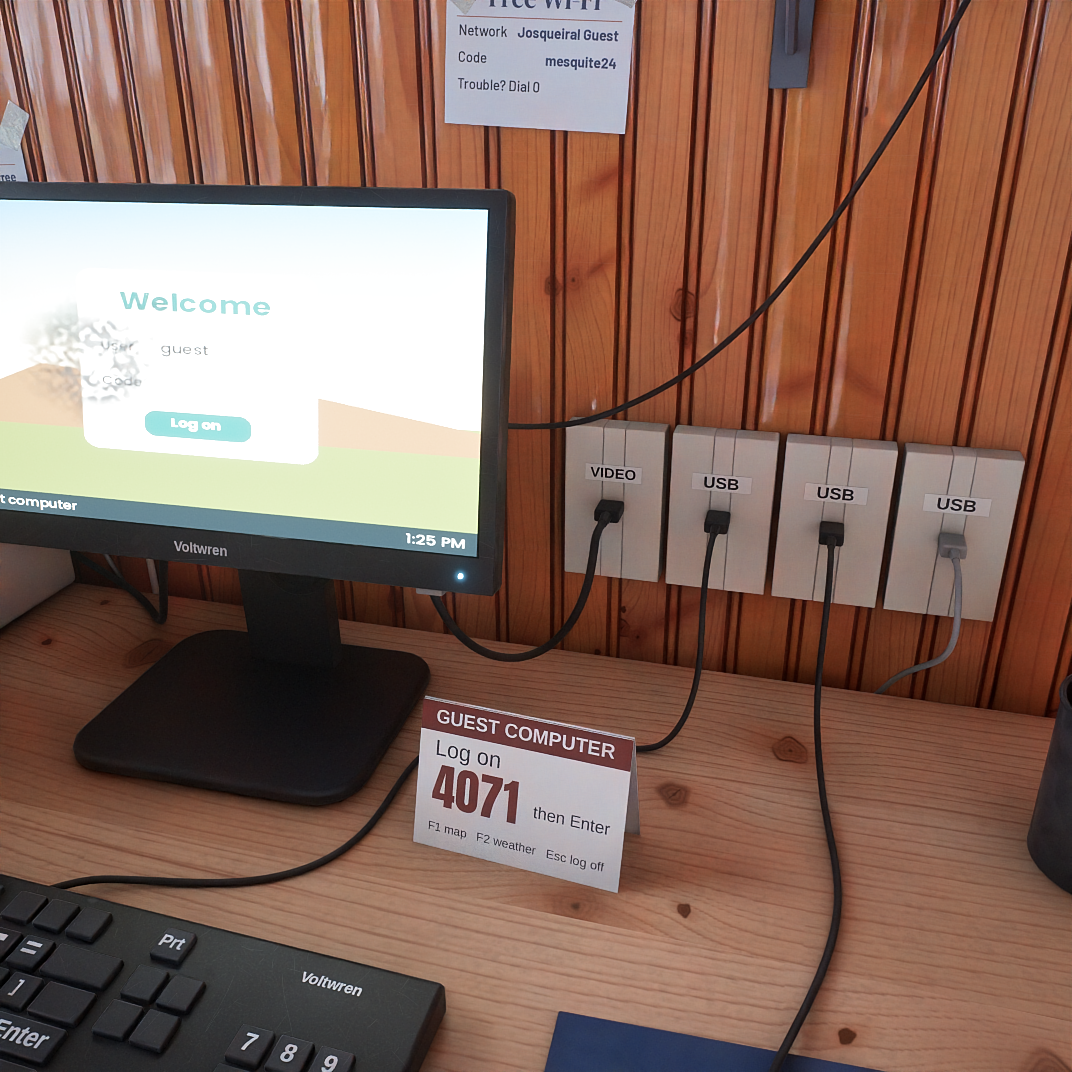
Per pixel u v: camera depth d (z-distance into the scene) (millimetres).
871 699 699
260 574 694
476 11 627
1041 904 523
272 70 677
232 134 703
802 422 673
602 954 495
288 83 678
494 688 715
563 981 480
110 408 584
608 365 694
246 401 564
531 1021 459
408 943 502
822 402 664
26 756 645
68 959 466
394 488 553
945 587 669
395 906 525
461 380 532
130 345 574
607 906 524
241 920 516
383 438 549
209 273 554
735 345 664
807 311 644
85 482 599
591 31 612
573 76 626
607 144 637
